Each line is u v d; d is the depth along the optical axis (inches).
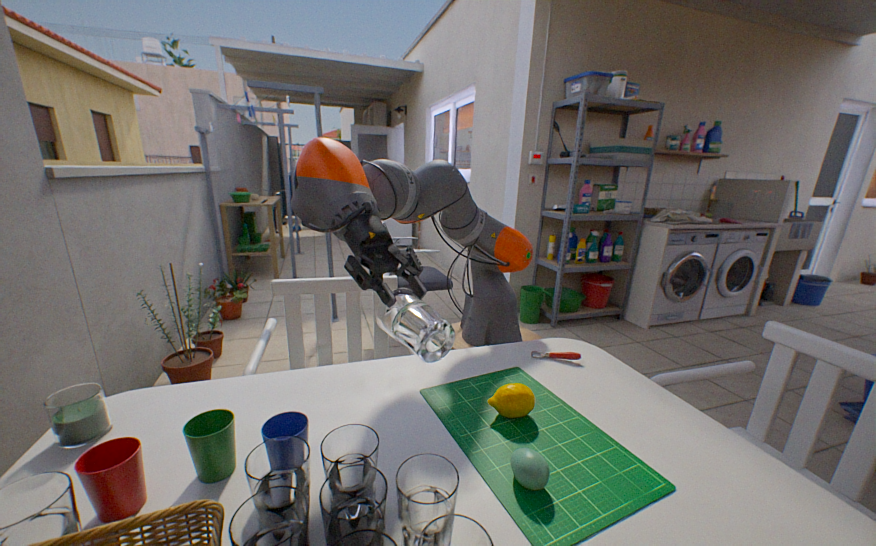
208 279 129.18
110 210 69.96
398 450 27.66
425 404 33.24
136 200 80.46
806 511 23.76
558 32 110.08
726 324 131.15
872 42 152.26
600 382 37.85
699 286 125.46
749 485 25.63
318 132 105.63
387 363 40.04
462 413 31.99
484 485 24.84
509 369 39.49
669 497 24.43
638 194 136.58
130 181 78.34
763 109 144.14
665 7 118.63
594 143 120.50
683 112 132.64
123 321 72.05
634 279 127.51
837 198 185.13
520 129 117.02
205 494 23.40
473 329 55.16
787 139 152.99
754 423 47.65
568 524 22.14
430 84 199.33
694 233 119.55
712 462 27.61
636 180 134.45
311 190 26.15
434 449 27.89
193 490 23.65
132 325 75.37
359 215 25.30
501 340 53.77
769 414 45.90
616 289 135.52
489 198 140.62
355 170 26.93
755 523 22.79
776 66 139.98
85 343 60.10
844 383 94.70
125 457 22.75
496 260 49.01
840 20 133.51
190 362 79.72
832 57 147.67
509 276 129.53
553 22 108.76
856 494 38.25
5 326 45.12
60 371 54.01
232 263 157.64
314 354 99.55
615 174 130.85
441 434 29.51
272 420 24.85
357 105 348.10
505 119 125.57
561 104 111.93
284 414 25.35
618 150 111.72
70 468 24.98
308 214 27.64
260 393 33.96
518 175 119.83
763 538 21.84
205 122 147.50
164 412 30.91
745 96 139.46
